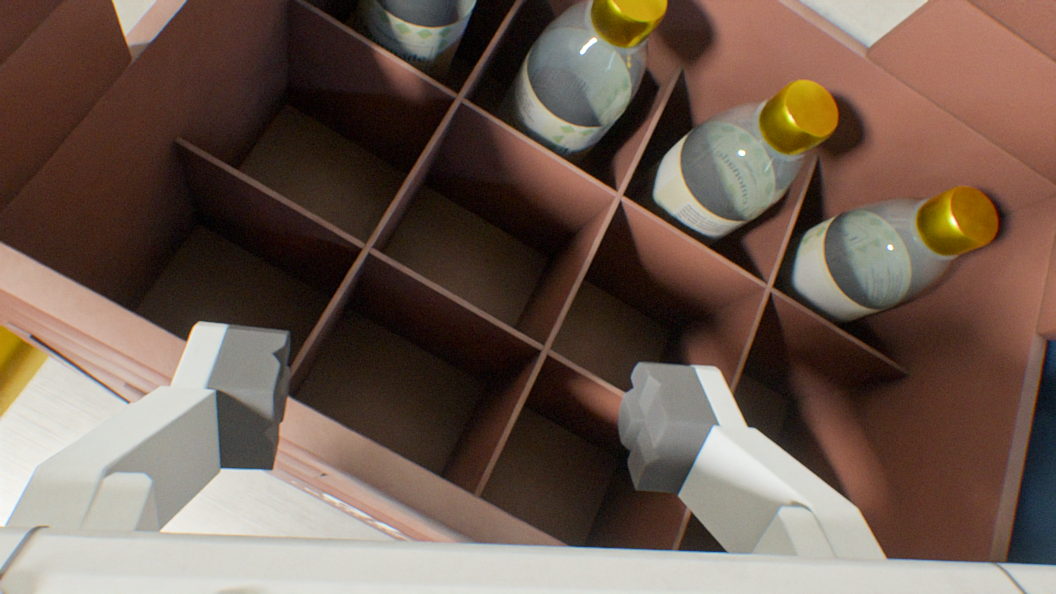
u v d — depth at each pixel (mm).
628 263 433
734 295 411
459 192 450
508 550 84
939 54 337
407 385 426
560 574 82
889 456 384
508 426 330
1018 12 305
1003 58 325
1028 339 342
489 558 83
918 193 416
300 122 449
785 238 402
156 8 261
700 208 389
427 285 337
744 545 121
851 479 401
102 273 326
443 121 361
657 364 132
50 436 379
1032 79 328
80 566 73
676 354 455
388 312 400
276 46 378
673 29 393
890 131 387
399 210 375
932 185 406
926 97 360
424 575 79
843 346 406
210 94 331
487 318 341
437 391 430
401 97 388
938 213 348
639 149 390
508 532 164
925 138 381
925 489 351
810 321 399
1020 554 333
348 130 444
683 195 392
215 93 336
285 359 120
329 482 236
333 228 332
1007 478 315
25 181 230
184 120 320
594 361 464
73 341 182
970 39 325
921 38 334
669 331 485
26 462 373
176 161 336
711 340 419
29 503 85
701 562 88
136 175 304
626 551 88
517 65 474
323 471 183
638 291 458
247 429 112
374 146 447
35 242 256
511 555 84
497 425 348
